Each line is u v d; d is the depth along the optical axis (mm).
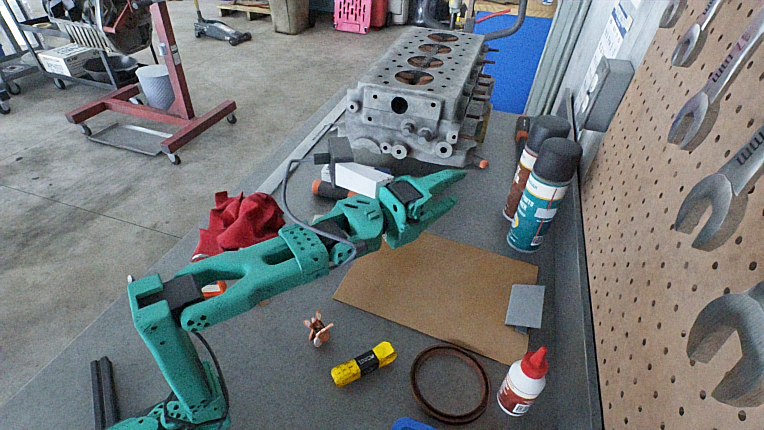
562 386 528
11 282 1790
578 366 491
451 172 413
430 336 606
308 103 3312
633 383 354
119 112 3070
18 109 3044
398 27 5126
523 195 704
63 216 2136
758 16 218
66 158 2561
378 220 382
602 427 443
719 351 260
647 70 521
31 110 3040
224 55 4119
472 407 526
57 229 2058
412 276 692
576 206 702
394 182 404
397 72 814
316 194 870
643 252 398
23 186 2323
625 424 351
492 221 819
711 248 204
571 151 619
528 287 665
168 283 325
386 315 628
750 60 310
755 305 160
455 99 728
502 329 615
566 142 641
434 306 645
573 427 460
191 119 2665
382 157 997
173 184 2387
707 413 257
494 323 623
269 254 360
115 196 2281
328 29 4958
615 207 504
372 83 766
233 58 4061
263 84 3583
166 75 2971
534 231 714
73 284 1790
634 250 419
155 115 2737
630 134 519
